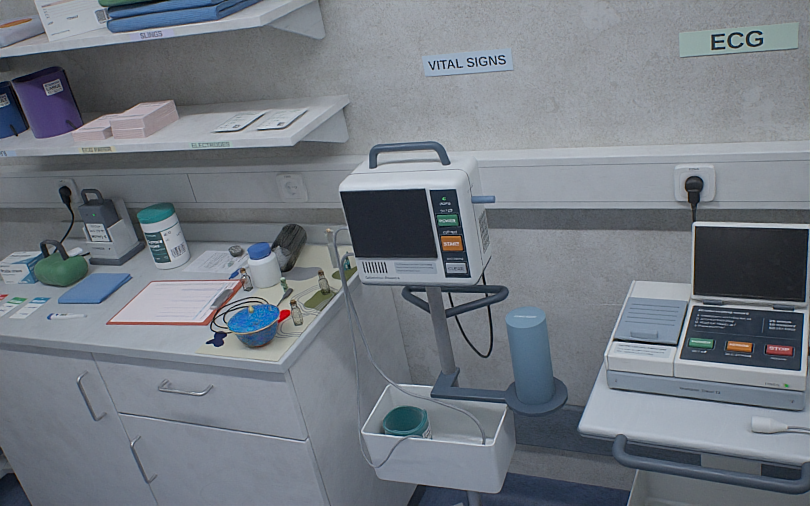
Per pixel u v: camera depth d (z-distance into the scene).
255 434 1.952
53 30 1.947
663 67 1.689
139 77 2.273
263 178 2.193
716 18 1.602
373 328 2.186
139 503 2.334
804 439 1.331
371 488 2.202
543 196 1.880
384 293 2.241
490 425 1.809
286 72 2.068
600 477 2.323
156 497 2.279
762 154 1.636
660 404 1.473
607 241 1.941
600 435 1.450
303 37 1.998
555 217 1.965
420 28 1.862
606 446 2.226
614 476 2.300
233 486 2.097
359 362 2.118
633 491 1.755
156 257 2.316
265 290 2.088
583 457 2.311
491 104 1.885
